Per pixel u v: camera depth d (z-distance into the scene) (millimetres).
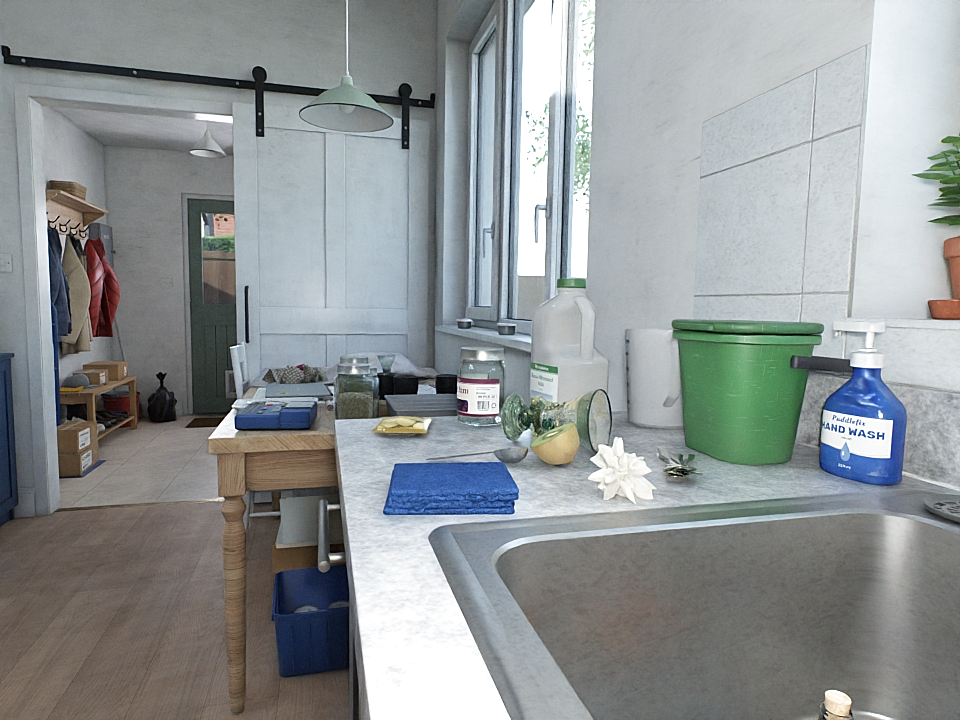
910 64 732
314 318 3235
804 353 671
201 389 5803
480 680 281
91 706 1617
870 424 607
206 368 5809
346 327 3283
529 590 451
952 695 482
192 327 5732
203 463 4065
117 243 5477
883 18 716
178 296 5649
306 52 3162
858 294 744
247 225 3106
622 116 1303
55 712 1591
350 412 1589
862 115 721
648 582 479
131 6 2938
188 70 3027
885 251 749
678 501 550
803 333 660
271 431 1573
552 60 1993
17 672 1758
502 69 2592
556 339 884
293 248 3184
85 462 3804
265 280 3163
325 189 3191
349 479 600
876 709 529
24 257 2910
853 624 532
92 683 1714
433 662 295
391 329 3348
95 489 3466
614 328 1345
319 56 3180
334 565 2052
